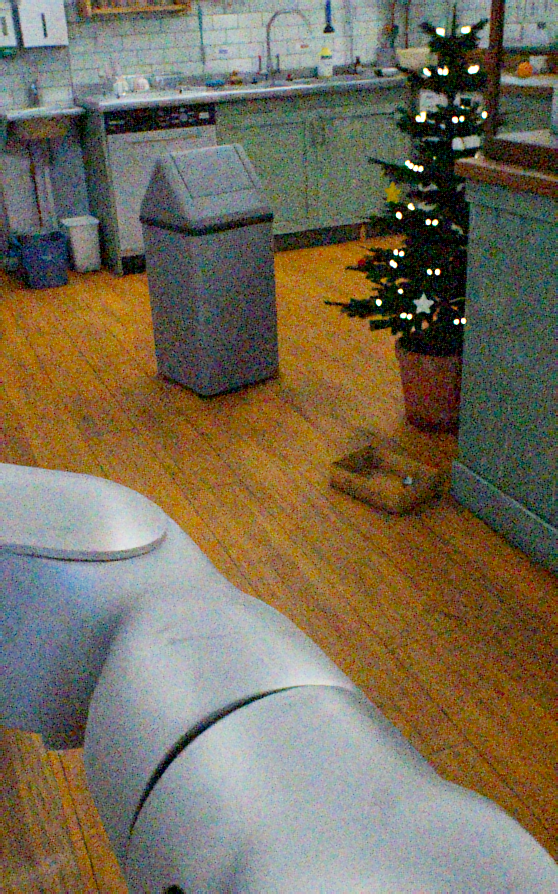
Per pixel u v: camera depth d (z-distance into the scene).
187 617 0.216
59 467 2.835
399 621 2.034
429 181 2.605
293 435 2.963
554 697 1.787
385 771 0.160
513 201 2.009
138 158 4.709
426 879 0.132
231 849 0.157
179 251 3.111
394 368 3.470
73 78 4.981
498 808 0.146
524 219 2.006
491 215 2.114
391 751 0.171
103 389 3.424
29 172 5.092
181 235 3.067
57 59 4.913
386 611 2.070
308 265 4.960
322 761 0.166
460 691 1.816
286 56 5.394
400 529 2.394
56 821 0.567
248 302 3.243
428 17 5.649
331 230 5.361
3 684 0.261
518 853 0.134
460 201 2.681
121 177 4.713
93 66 4.997
